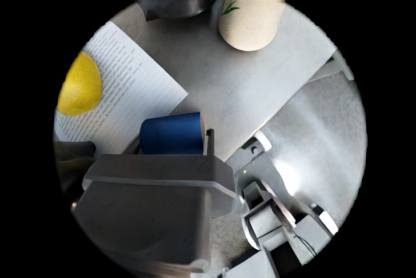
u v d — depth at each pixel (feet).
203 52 0.557
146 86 0.583
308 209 3.923
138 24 0.541
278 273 1.135
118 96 0.593
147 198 0.244
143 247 0.172
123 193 0.251
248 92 0.577
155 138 0.448
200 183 0.262
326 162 3.671
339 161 3.655
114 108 0.602
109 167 0.294
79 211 0.214
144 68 0.571
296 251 1.109
